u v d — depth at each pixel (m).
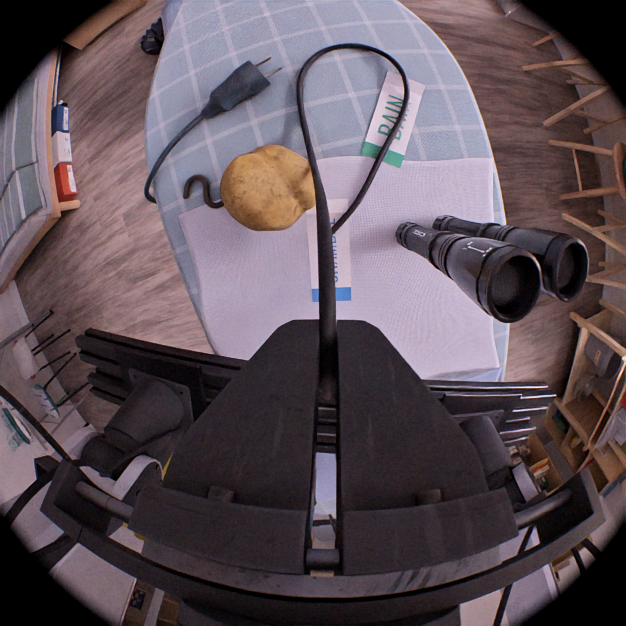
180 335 1.294
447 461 0.050
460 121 0.195
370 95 0.195
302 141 0.219
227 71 0.185
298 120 0.210
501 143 0.834
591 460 0.866
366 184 0.227
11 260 0.781
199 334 1.284
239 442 0.058
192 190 0.239
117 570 1.070
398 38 0.159
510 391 0.301
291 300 0.281
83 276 1.187
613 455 0.679
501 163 0.875
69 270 1.175
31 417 0.072
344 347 0.087
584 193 0.692
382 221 0.245
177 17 0.138
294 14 0.151
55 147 0.753
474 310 0.275
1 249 0.644
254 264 0.268
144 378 0.276
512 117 0.763
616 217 0.744
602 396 1.055
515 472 0.178
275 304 0.284
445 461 0.050
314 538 1.632
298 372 0.078
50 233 1.075
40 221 0.730
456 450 0.052
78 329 1.341
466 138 0.202
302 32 0.163
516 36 0.499
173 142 0.204
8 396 0.058
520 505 0.142
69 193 0.921
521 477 0.165
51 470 0.067
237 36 0.164
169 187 0.238
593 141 0.668
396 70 0.179
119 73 0.707
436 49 0.159
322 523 1.363
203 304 0.288
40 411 1.289
